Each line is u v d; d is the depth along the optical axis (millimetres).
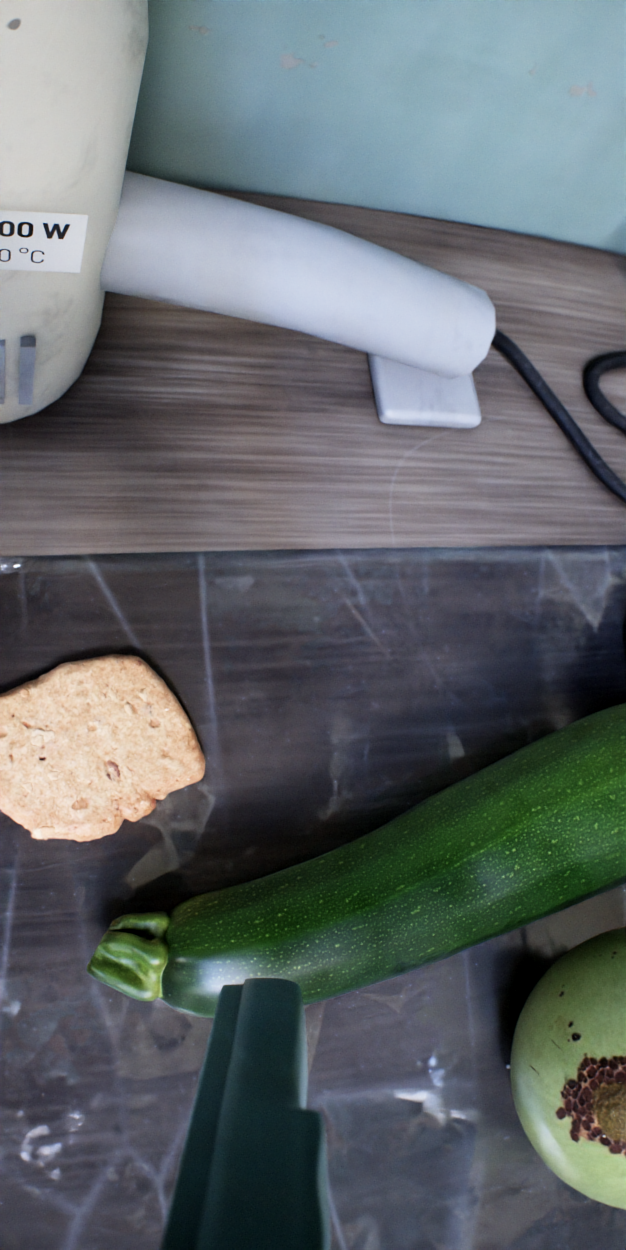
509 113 295
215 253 231
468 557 295
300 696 262
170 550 265
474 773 246
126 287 233
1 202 169
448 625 285
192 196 228
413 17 251
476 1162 231
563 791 227
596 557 313
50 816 224
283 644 266
